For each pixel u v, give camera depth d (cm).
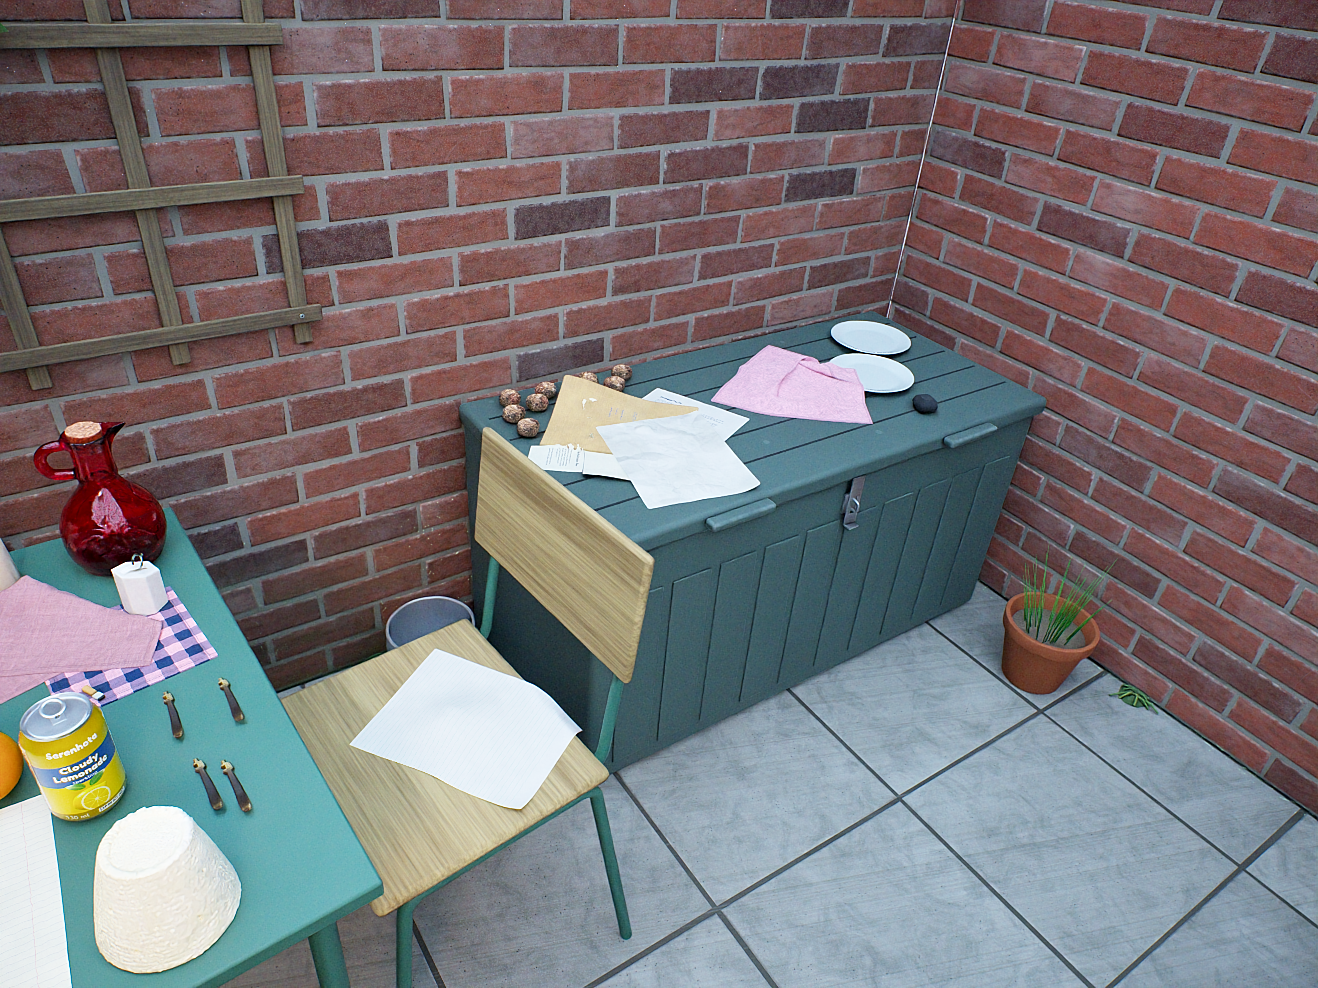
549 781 124.8
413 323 168.9
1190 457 187.5
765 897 161.9
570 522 121.6
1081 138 188.9
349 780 122.7
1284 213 162.2
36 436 142.7
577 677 166.7
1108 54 180.1
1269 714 188.0
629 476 160.9
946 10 204.0
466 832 117.3
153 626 105.4
